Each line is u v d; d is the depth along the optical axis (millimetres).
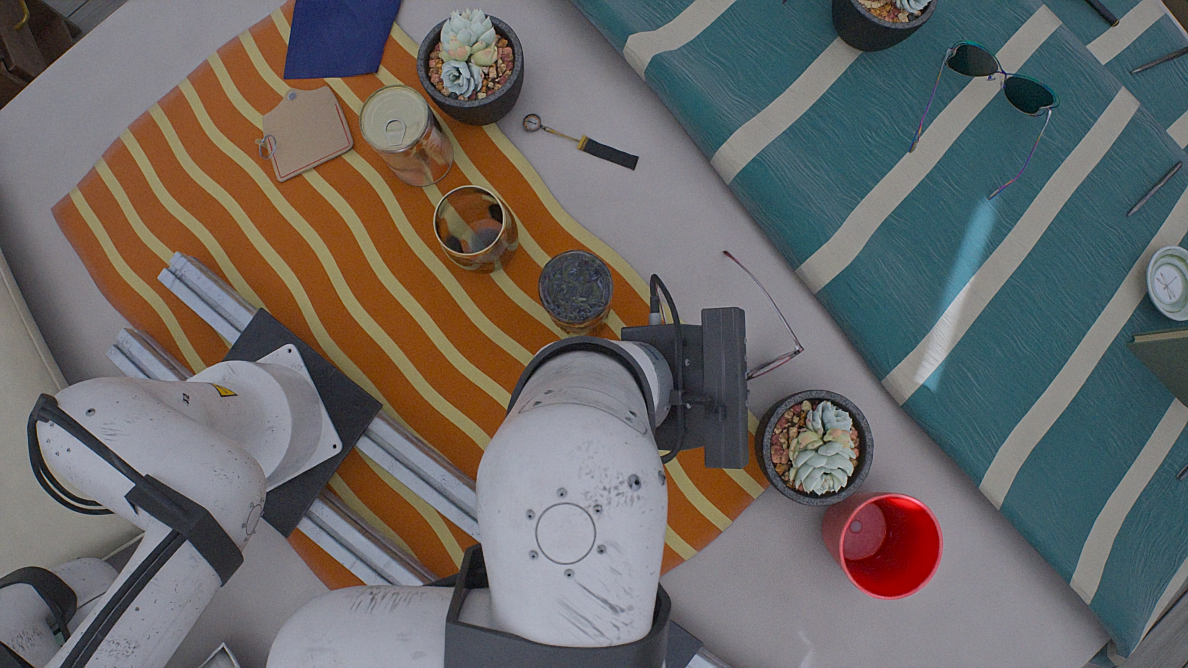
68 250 709
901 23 643
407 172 666
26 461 570
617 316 696
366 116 611
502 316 697
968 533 672
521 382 356
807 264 680
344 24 732
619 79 730
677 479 677
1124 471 673
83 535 583
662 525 231
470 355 692
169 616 321
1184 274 689
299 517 627
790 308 699
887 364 674
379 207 711
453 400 687
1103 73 728
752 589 667
